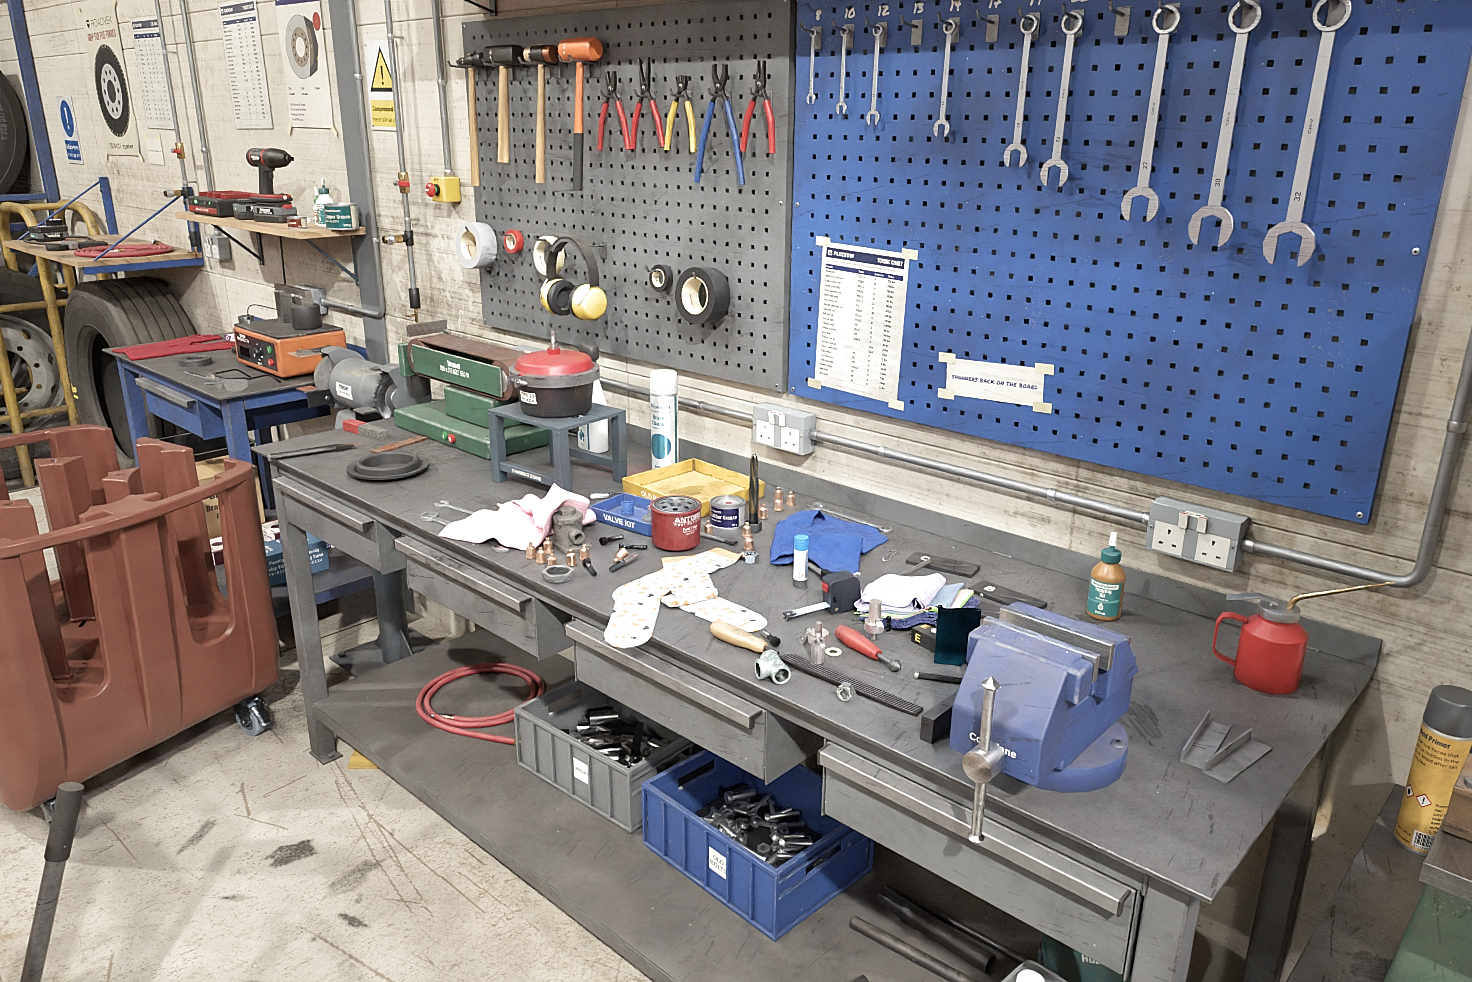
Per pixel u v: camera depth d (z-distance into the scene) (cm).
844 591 177.3
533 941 228.1
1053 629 130.9
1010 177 182.2
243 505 279.5
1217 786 132.9
